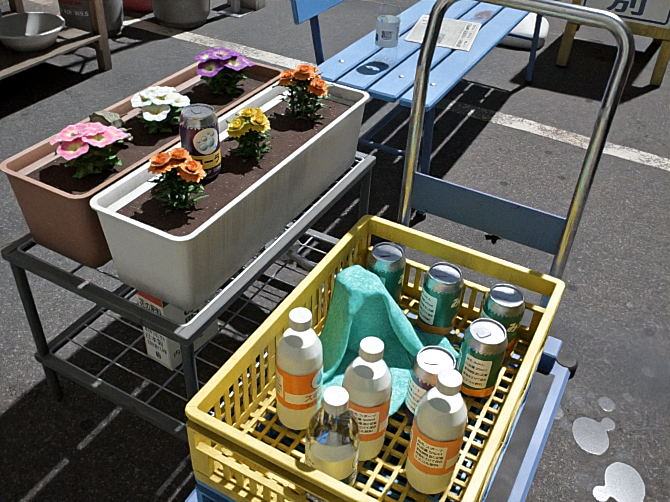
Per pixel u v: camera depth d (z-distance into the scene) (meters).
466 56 2.010
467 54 2.024
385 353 1.111
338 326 1.064
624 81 1.006
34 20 2.706
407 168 1.252
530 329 1.147
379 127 2.107
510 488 1.098
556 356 1.299
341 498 0.778
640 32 2.981
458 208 1.255
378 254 1.133
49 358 1.359
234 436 0.807
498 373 1.019
